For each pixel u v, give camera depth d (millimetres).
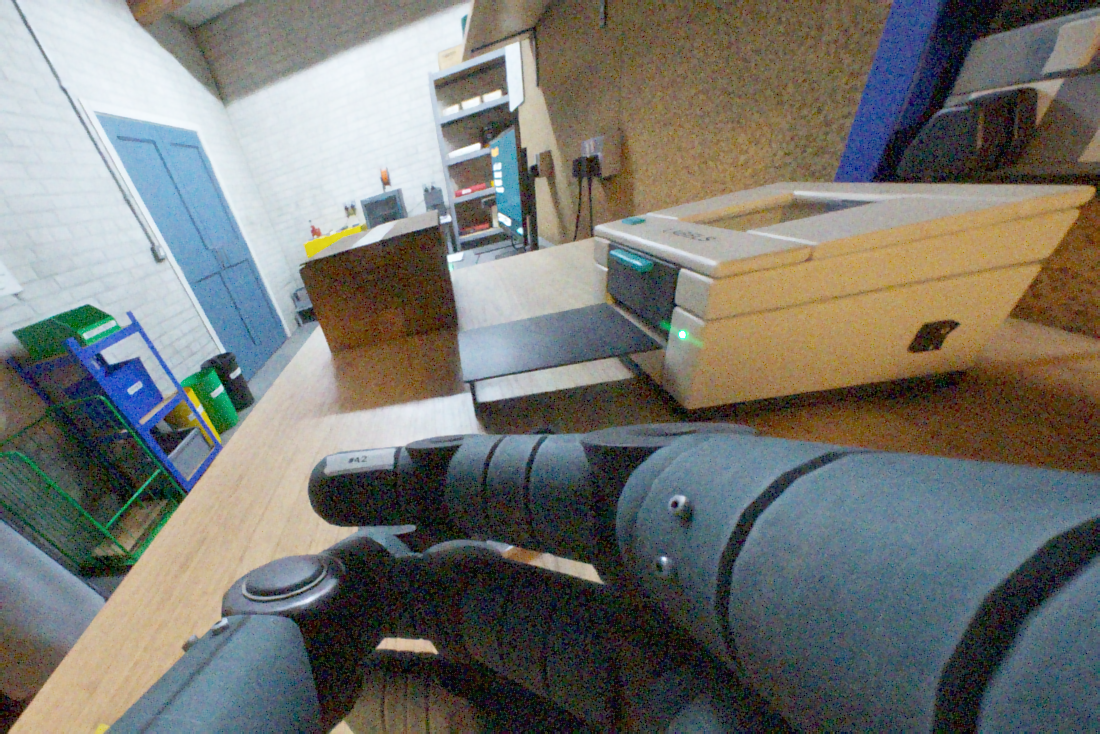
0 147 1567
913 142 245
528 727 85
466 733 96
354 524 106
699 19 493
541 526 70
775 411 241
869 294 189
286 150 3645
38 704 205
